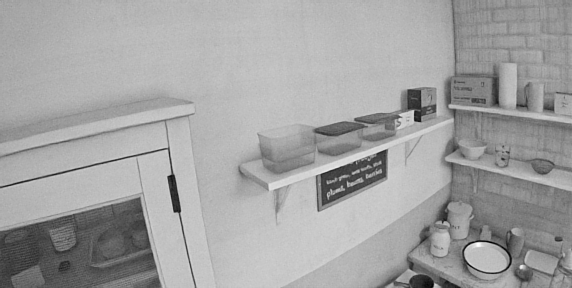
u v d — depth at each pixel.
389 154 1.403
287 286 1.132
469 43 1.618
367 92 1.260
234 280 0.989
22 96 0.553
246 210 0.987
